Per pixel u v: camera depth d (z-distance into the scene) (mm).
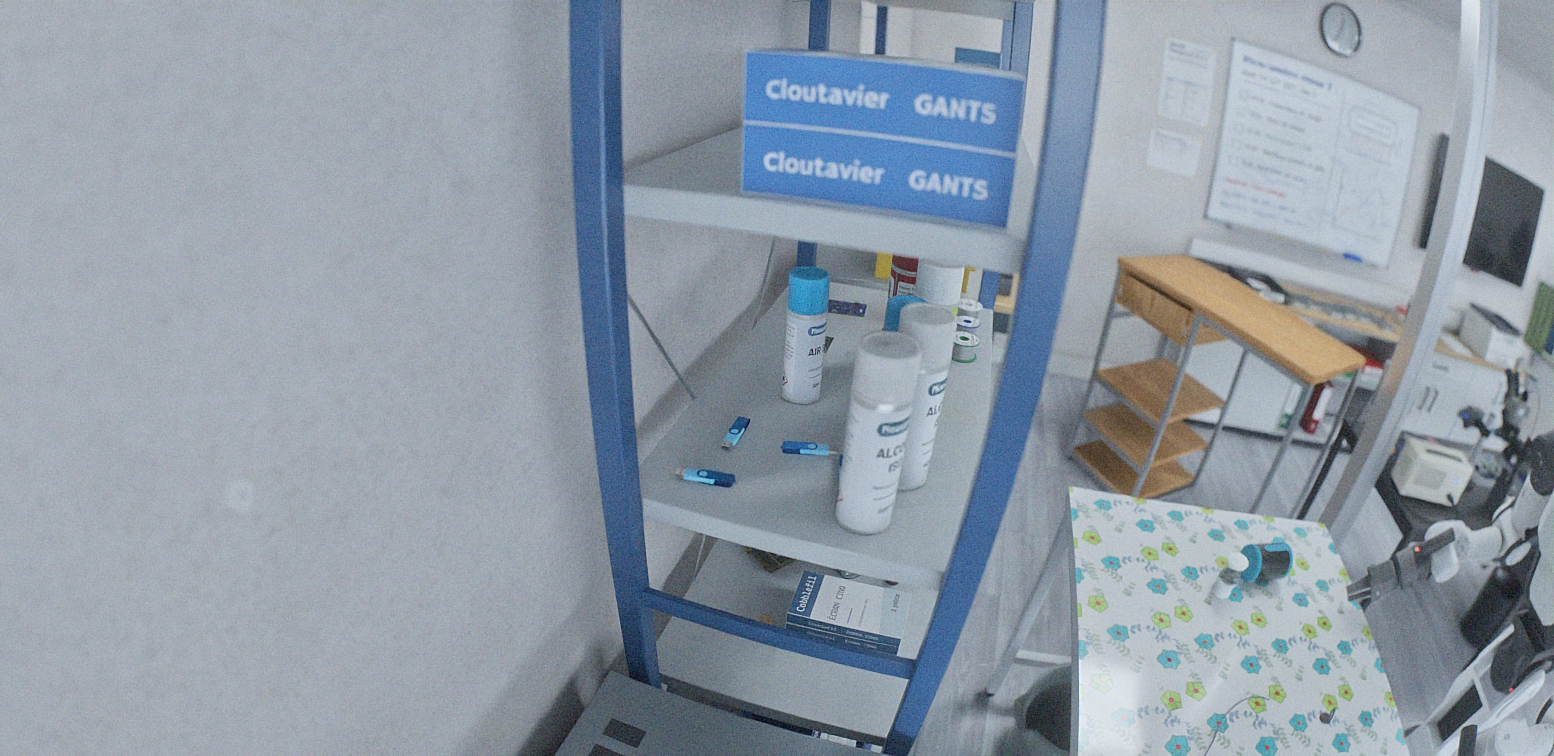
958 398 959
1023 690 1708
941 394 717
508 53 509
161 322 259
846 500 689
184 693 262
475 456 570
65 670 175
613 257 588
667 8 753
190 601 279
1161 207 3003
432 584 523
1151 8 2611
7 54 128
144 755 216
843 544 682
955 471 799
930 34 3092
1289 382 2675
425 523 510
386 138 406
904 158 509
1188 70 2662
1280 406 2740
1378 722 638
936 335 675
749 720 742
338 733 401
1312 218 2644
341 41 344
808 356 902
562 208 641
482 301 549
